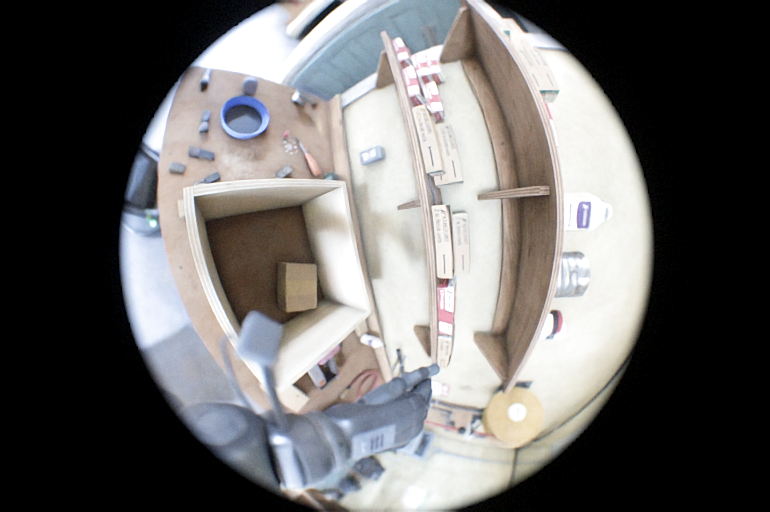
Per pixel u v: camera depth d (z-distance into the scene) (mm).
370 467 646
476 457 632
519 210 384
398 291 750
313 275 502
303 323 463
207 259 172
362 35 541
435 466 676
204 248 166
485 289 528
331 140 652
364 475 589
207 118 171
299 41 781
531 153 224
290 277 425
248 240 374
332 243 503
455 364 690
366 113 566
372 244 753
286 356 309
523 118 198
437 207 376
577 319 308
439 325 456
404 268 697
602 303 227
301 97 431
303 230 559
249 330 57
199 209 169
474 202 475
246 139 318
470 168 447
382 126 554
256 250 397
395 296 769
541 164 195
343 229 458
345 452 51
